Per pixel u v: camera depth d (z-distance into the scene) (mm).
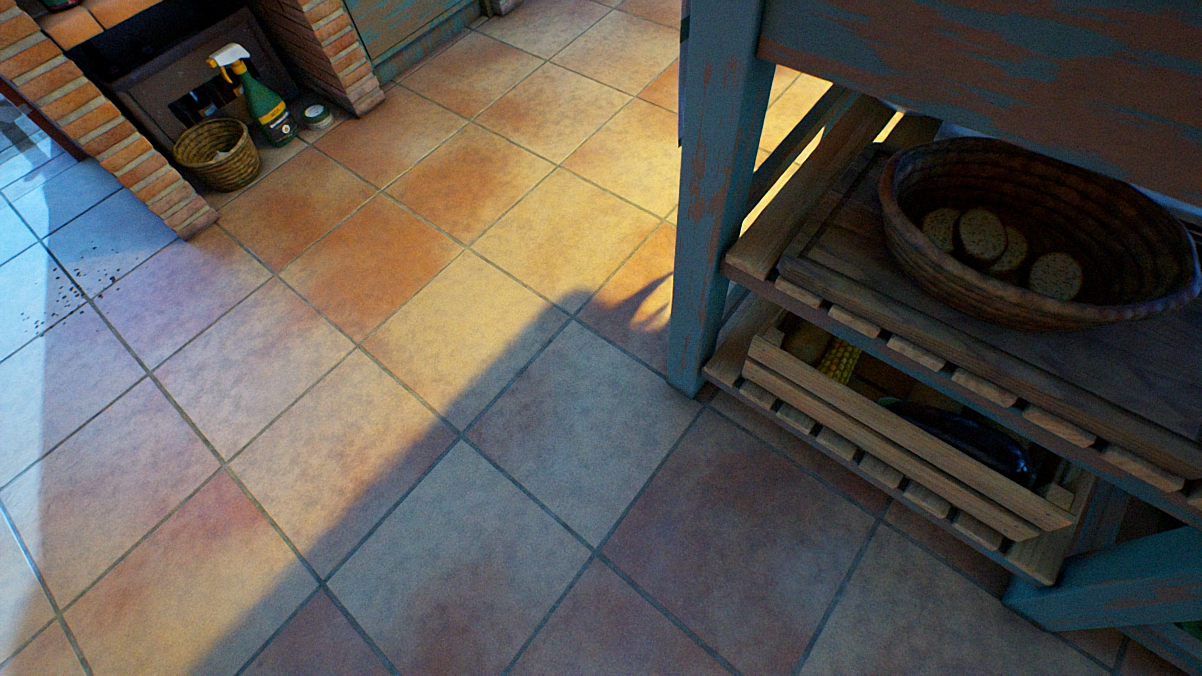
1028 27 316
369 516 957
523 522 925
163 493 1019
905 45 365
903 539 852
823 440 807
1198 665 630
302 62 1544
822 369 806
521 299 1172
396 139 1503
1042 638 768
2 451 1103
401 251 1281
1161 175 325
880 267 584
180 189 1294
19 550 989
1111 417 478
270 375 1134
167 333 1222
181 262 1335
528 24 1742
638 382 1040
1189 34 277
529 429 1012
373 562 915
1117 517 728
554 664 811
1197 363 495
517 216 1302
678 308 799
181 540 968
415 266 1252
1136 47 293
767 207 676
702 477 934
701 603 834
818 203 671
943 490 720
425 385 1084
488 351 1111
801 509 891
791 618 811
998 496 654
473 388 1069
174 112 1504
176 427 1091
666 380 1021
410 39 1607
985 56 340
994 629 779
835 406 747
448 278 1223
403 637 851
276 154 1522
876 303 562
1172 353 502
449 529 931
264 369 1144
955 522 732
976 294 500
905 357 580
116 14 1049
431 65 1676
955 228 566
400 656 837
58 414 1136
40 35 991
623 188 1316
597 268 1195
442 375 1092
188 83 1417
